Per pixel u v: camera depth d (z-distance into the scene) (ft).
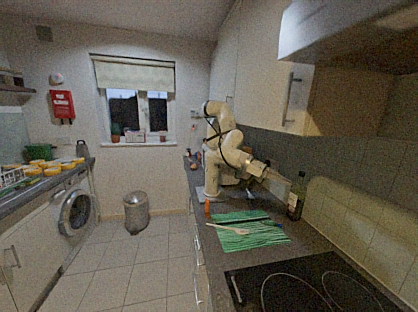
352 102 1.596
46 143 5.521
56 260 4.100
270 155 3.761
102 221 6.664
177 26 4.862
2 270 2.822
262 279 1.740
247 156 1.923
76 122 5.545
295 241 2.305
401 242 1.606
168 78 5.993
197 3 3.802
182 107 6.166
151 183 6.717
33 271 3.434
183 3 3.818
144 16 4.403
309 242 2.296
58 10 4.264
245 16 2.723
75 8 4.153
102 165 6.107
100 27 4.999
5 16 4.491
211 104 2.606
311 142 2.634
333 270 1.870
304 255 2.079
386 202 1.715
